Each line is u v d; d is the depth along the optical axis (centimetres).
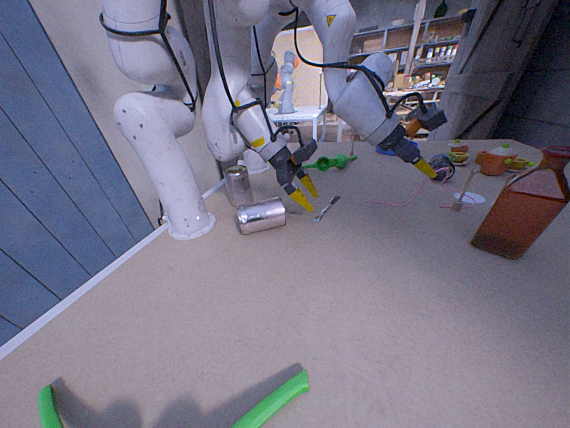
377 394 22.7
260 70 65.5
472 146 92.3
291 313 31.6
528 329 26.9
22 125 67.6
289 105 264.8
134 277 41.0
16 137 66.6
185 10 111.8
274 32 59.3
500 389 22.1
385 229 47.2
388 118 41.0
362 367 24.9
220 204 64.9
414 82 375.7
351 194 63.1
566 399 21.1
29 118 69.0
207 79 135.7
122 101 34.3
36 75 69.6
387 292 33.3
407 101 356.5
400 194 60.5
